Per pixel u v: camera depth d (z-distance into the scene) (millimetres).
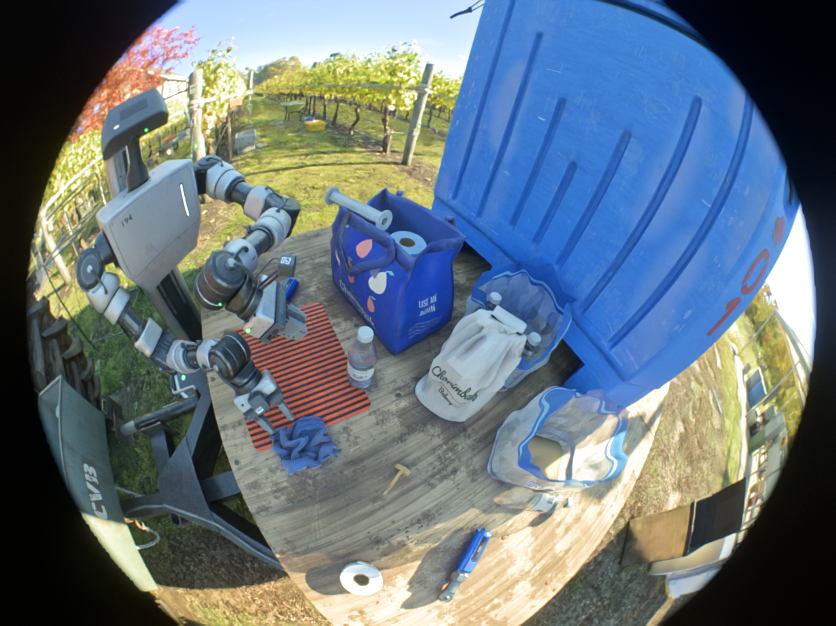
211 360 353
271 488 416
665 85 164
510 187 653
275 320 354
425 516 455
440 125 7169
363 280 636
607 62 241
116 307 266
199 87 976
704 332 332
